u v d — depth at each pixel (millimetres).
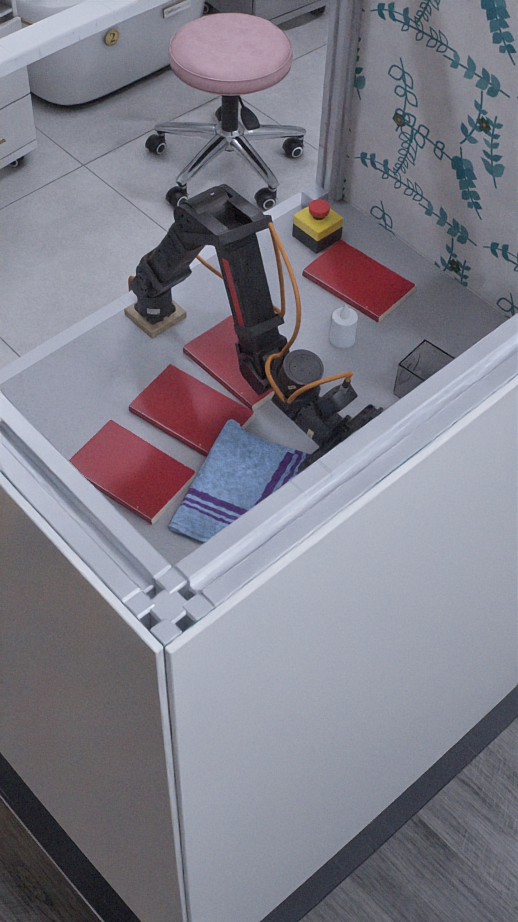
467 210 1993
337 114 2059
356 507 738
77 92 3552
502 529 1023
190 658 700
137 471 1827
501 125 1815
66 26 1033
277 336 1763
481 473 874
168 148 3530
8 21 3035
